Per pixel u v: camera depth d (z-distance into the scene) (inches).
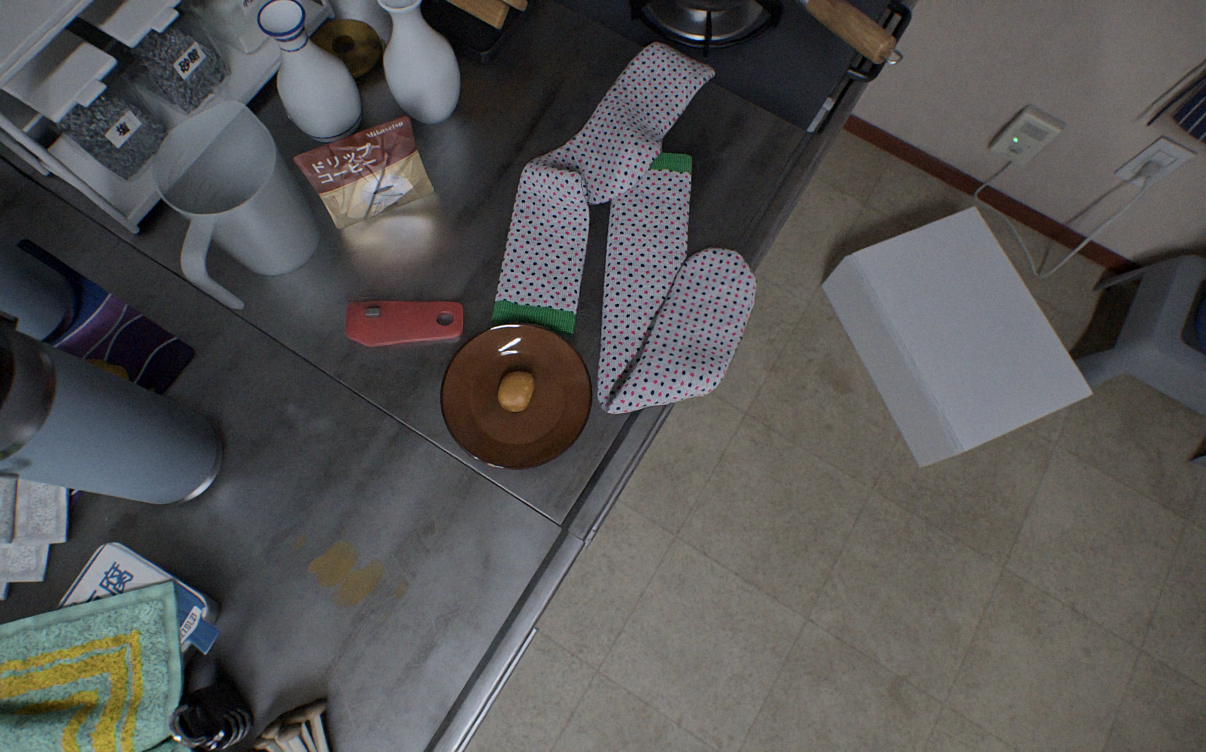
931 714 50.99
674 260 24.13
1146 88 47.23
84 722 17.63
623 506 55.13
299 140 25.71
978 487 55.94
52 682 18.37
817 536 54.65
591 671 51.58
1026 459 56.66
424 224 24.76
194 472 20.51
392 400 22.88
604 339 23.32
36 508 21.14
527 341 22.99
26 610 20.80
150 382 22.85
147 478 18.70
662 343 22.52
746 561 54.03
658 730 50.47
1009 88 53.00
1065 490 55.96
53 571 21.15
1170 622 53.06
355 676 20.43
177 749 18.29
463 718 20.01
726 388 58.06
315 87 22.74
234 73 25.80
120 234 24.50
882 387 57.35
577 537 21.77
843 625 52.74
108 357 23.08
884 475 56.12
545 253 24.14
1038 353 53.06
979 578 53.87
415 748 19.90
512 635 20.68
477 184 25.26
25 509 21.07
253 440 22.43
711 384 22.09
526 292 23.70
